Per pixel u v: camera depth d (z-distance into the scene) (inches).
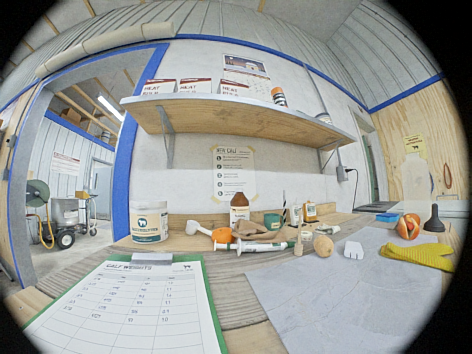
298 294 4.00
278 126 16.60
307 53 33.28
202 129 18.18
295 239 11.40
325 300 3.09
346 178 22.47
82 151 71.92
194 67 21.01
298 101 25.05
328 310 2.53
